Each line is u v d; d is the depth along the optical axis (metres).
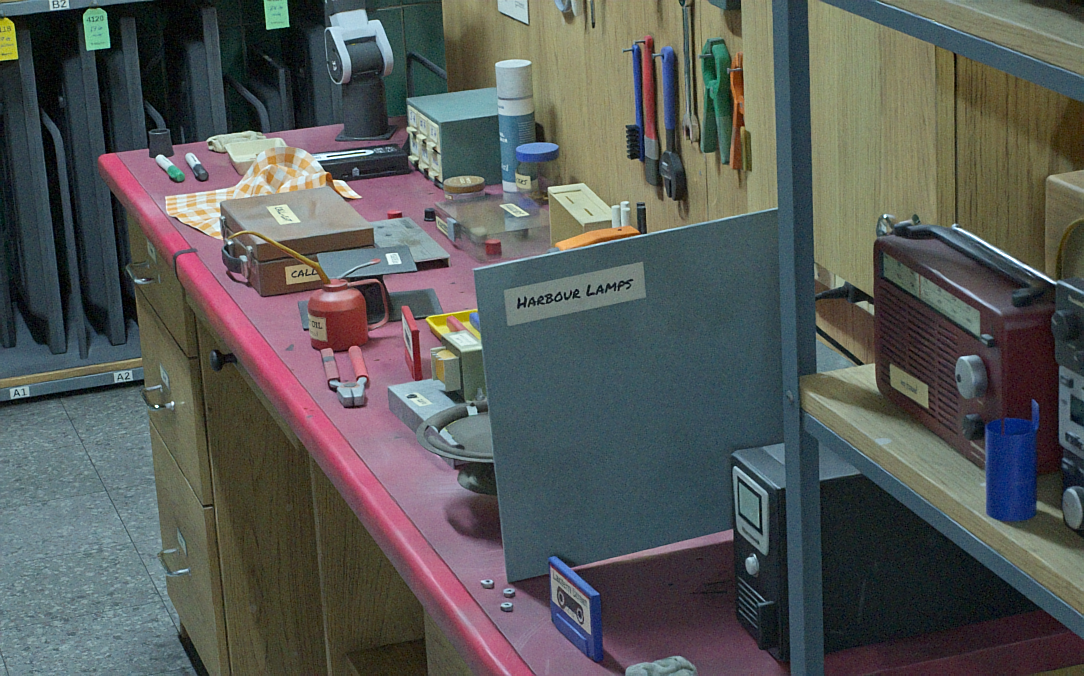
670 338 2.500
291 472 4.007
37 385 5.741
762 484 2.275
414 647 3.317
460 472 2.723
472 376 2.925
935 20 1.766
